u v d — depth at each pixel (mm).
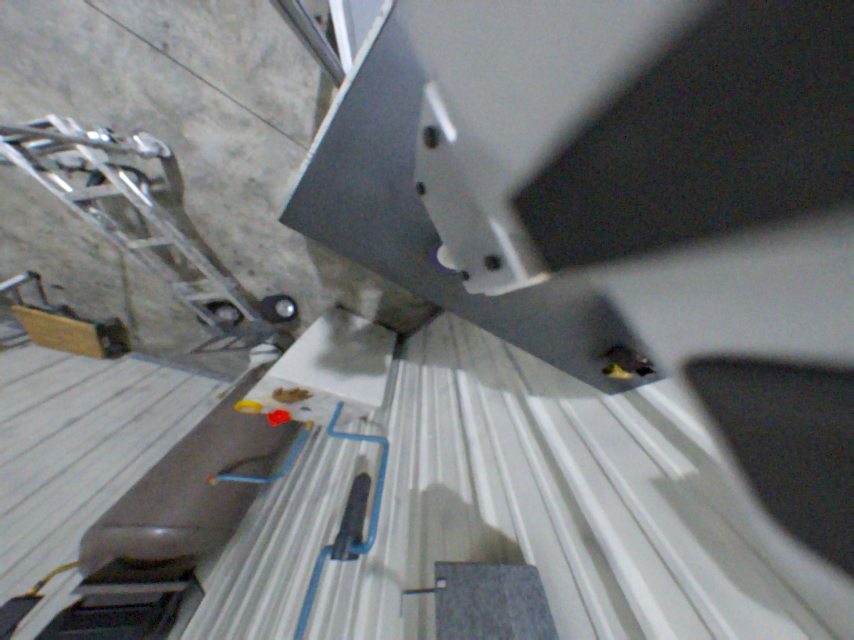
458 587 367
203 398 1879
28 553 1052
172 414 1705
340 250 247
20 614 730
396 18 140
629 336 341
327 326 1246
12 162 753
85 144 691
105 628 700
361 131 178
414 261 256
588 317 314
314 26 437
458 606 351
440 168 61
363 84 160
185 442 1197
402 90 162
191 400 1836
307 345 1063
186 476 1042
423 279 272
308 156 189
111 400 1586
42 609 984
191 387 1904
